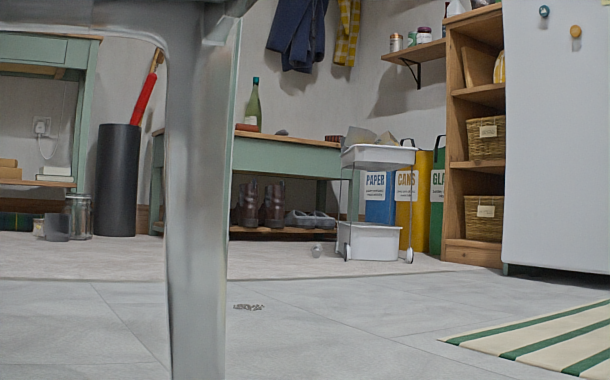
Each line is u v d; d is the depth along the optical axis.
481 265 1.605
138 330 0.623
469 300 0.973
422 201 2.109
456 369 0.528
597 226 1.099
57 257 1.239
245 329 0.681
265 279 1.141
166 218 0.319
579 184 1.149
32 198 2.029
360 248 1.691
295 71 2.719
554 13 1.203
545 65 1.237
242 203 2.240
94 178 2.182
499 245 1.543
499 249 1.542
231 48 0.331
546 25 1.228
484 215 1.641
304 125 2.754
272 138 2.223
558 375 0.488
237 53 0.334
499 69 1.626
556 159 1.210
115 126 2.017
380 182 2.315
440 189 2.000
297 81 2.726
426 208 2.111
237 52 0.334
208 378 0.326
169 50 0.317
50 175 1.825
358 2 2.794
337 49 2.755
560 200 1.196
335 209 2.868
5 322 0.564
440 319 0.794
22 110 1.991
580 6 1.131
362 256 1.692
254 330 0.679
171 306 0.319
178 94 0.319
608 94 1.076
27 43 1.729
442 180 1.993
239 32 0.334
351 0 2.805
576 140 1.158
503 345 0.610
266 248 1.972
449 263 1.693
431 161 2.117
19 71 1.914
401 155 1.591
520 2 1.299
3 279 0.838
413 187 2.131
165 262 0.321
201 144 0.324
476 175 1.827
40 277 0.919
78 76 2.076
